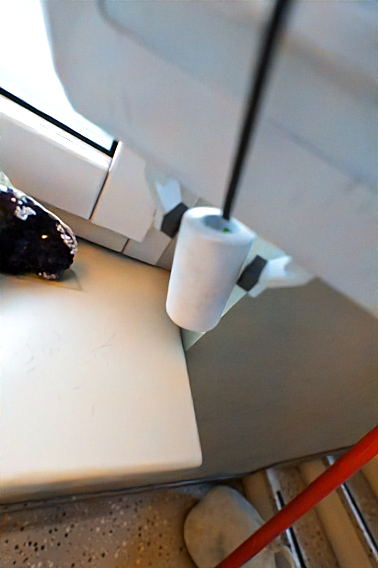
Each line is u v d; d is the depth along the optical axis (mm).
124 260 294
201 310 148
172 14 69
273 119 72
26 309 180
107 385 174
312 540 969
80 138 219
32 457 125
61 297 205
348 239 81
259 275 131
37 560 664
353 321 267
